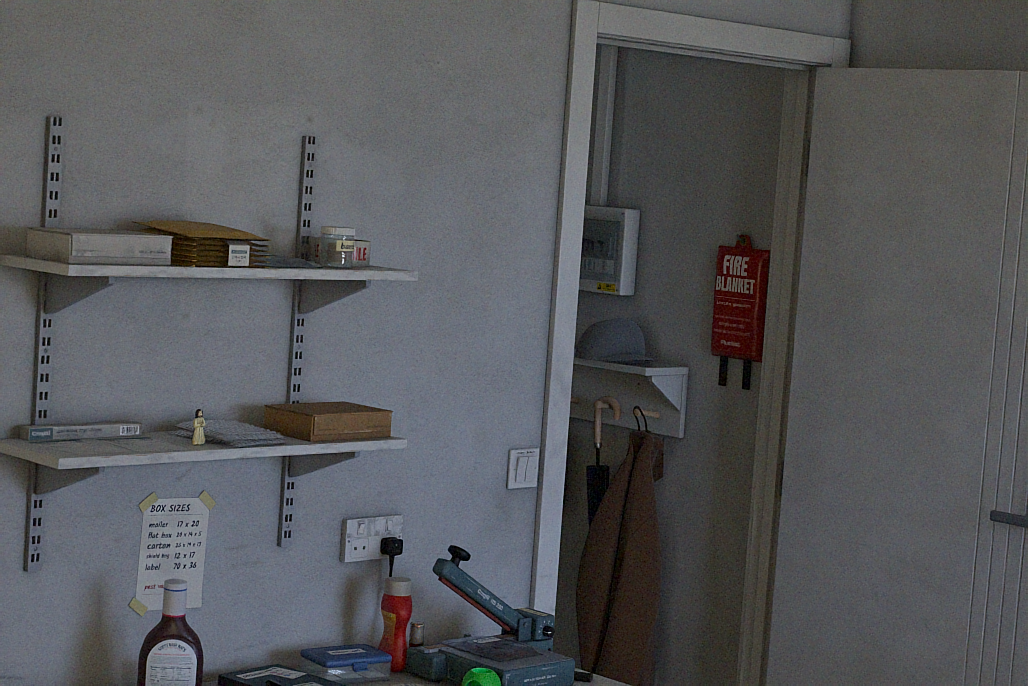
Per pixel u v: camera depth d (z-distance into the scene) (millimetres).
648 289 5582
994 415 4653
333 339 4063
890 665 4864
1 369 3560
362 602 4192
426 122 4169
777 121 5257
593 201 5691
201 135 3794
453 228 4252
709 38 4709
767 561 5169
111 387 3719
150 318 3760
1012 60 4758
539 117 4387
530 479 4470
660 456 5540
